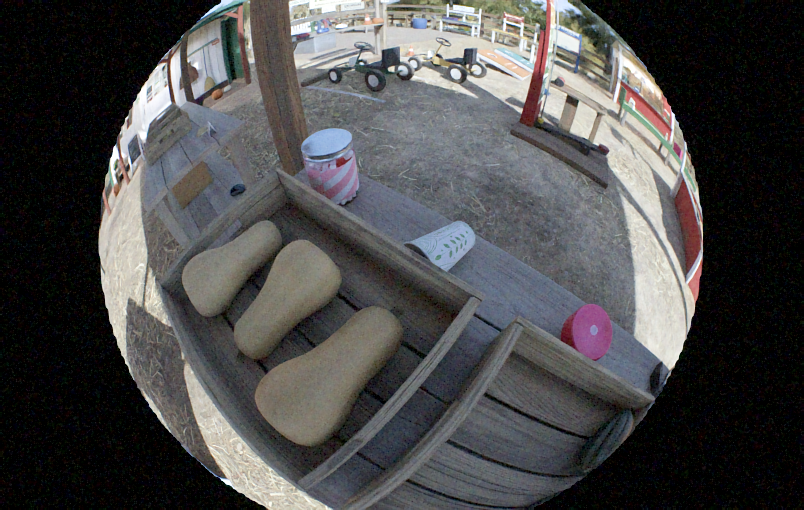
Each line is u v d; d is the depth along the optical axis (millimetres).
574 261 1272
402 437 289
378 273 439
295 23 2261
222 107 2922
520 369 334
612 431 158
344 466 253
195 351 283
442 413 293
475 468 239
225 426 717
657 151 2690
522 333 305
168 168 733
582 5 3651
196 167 1216
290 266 327
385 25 3437
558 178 1705
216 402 215
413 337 375
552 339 276
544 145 1882
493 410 299
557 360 290
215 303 326
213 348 340
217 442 631
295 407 212
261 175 1722
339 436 279
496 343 322
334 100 2458
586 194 1618
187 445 476
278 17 441
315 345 375
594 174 1691
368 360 287
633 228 1428
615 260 1262
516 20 5143
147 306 1029
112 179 1900
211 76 3413
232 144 912
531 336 296
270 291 327
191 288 300
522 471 225
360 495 180
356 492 214
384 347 303
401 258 376
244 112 2573
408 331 380
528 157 1839
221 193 1306
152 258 1270
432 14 6845
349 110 2273
